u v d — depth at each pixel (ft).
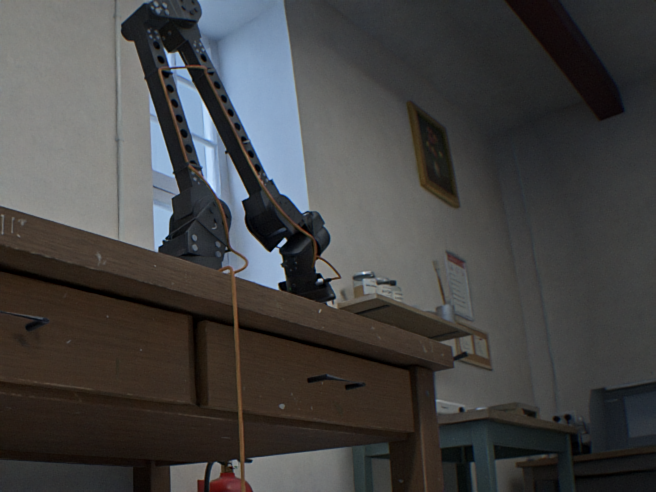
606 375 11.445
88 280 2.579
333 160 9.179
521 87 11.962
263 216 4.001
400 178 10.397
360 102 10.069
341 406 3.500
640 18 9.662
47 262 2.397
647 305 10.972
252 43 9.668
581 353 11.864
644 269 11.066
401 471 3.982
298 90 8.983
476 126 13.269
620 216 11.487
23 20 6.222
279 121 9.103
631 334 11.157
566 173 12.386
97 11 6.860
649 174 11.085
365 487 7.782
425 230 10.606
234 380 3.021
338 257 8.767
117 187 6.559
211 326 2.992
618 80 11.394
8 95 5.957
